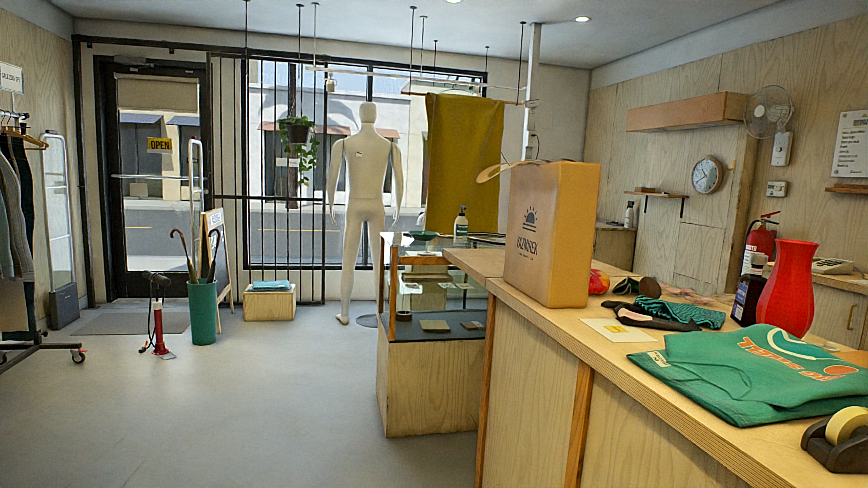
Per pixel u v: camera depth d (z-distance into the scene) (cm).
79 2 325.9
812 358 80.7
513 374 134.1
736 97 273.1
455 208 349.5
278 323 375.2
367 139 359.4
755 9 282.2
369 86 426.8
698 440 64.3
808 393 64.9
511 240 142.7
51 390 243.5
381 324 239.9
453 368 221.9
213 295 320.3
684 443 69.3
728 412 64.0
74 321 351.1
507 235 145.2
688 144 327.8
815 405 66.5
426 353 217.4
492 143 350.2
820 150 244.8
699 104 290.6
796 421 65.0
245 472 188.8
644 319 106.7
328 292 447.9
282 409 241.3
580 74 469.0
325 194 413.5
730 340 88.3
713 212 305.8
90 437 204.4
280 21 362.4
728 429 62.4
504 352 141.1
